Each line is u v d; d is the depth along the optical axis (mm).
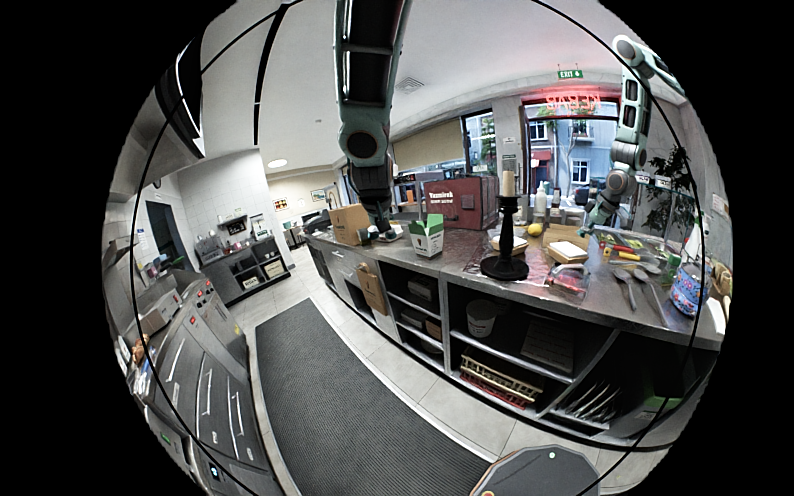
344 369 1119
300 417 748
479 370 700
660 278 255
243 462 238
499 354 552
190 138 439
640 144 147
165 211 943
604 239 625
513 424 633
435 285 801
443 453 574
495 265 515
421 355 1043
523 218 904
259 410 722
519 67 1220
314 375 1063
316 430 684
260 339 1409
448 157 2961
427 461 545
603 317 258
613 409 284
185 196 1399
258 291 2471
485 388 762
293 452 525
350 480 442
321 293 2211
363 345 1333
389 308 1004
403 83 1680
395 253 767
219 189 1902
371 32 76
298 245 5403
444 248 740
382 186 282
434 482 441
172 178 1005
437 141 2943
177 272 723
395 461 553
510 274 472
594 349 318
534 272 461
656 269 285
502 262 488
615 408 279
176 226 1151
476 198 839
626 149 182
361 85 129
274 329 1563
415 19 637
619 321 231
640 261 349
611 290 306
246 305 2082
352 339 1404
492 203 962
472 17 583
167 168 460
